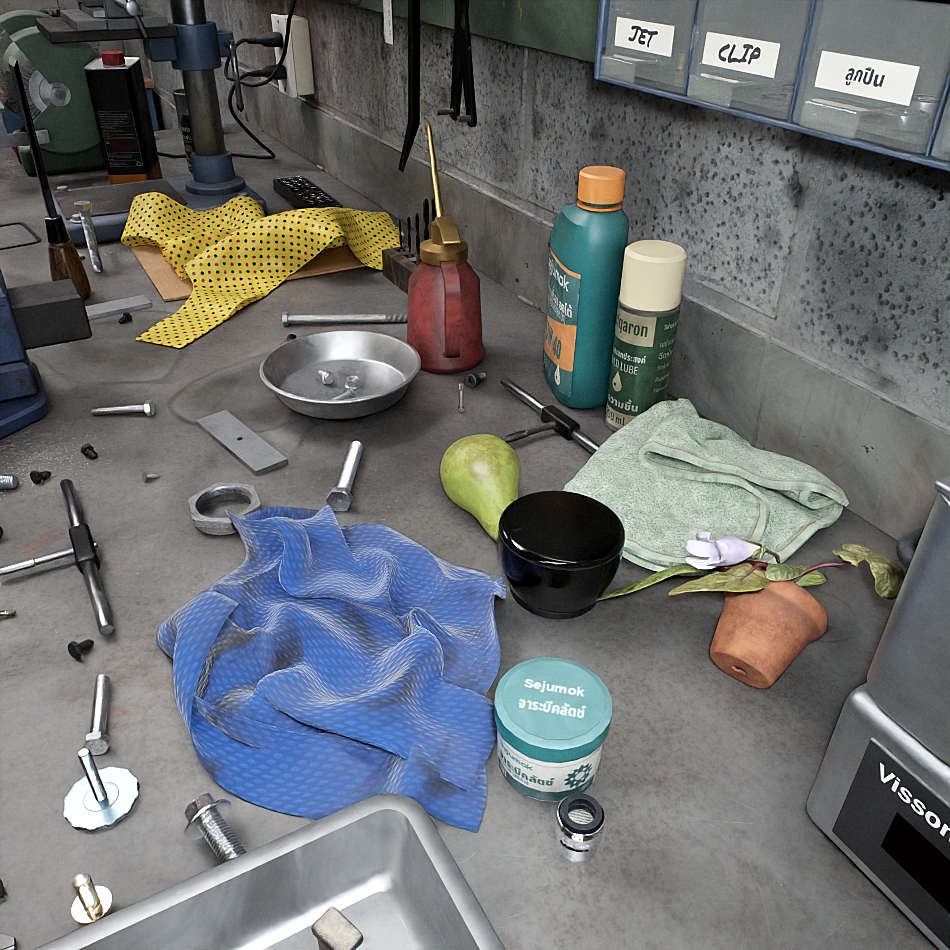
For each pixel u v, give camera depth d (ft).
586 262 2.354
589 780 1.478
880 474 2.084
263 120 5.726
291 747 1.506
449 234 2.537
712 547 1.688
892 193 1.876
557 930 1.290
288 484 2.274
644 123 2.509
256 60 5.569
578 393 2.583
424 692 1.607
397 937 1.269
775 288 2.243
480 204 3.455
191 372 2.811
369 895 1.323
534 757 1.397
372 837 1.320
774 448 2.375
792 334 2.243
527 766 1.426
